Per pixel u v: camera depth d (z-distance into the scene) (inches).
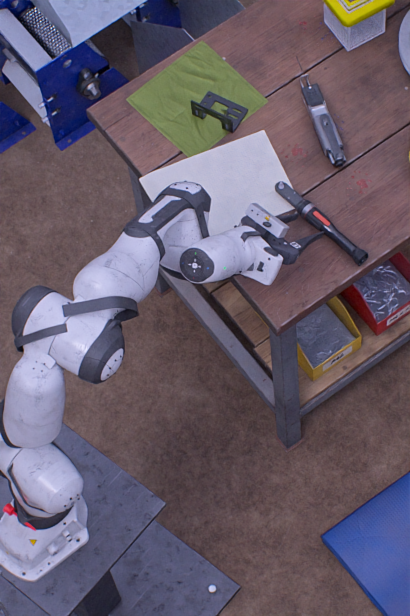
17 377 119.26
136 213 182.78
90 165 185.82
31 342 119.48
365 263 140.81
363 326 166.51
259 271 131.90
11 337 177.26
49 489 125.55
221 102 148.41
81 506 139.21
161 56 178.37
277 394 159.30
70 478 126.05
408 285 166.77
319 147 146.00
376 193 143.65
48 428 122.18
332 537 164.48
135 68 191.06
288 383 155.60
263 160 145.75
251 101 148.47
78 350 118.40
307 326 165.54
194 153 146.50
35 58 176.12
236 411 171.97
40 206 183.96
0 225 183.25
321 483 167.98
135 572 164.67
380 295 166.50
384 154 145.28
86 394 173.86
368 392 171.93
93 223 182.59
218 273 128.31
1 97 190.56
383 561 162.89
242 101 148.53
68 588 137.54
